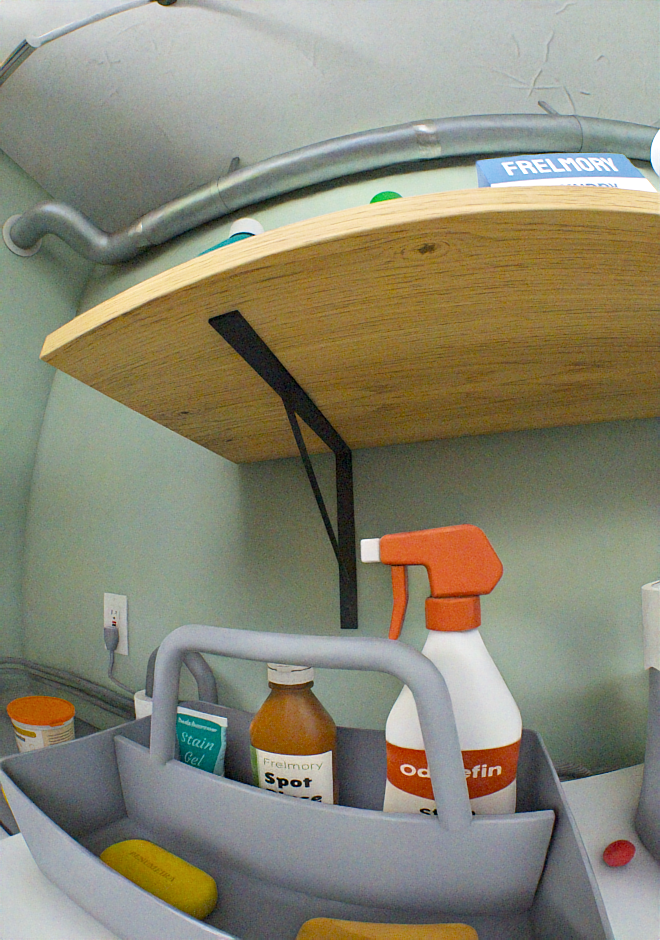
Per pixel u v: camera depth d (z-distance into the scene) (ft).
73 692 1.749
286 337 0.853
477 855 0.382
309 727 0.705
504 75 1.641
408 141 1.880
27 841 0.321
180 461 2.025
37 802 0.430
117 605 1.900
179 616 1.773
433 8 1.161
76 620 2.008
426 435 1.543
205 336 0.824
